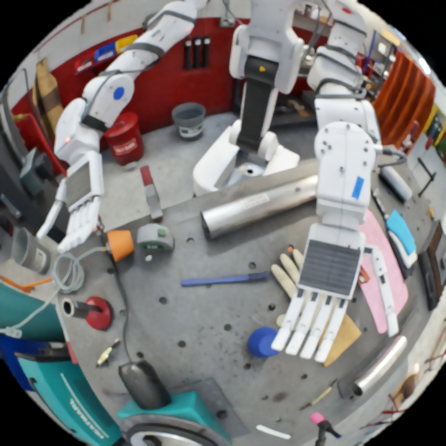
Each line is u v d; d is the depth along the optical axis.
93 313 0.364
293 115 1.782
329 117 0.241
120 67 0.271
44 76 0.551
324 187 0.213
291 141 1.864
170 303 0.411
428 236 0.511
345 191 0.200
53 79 0.686
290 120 1.737
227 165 1.213
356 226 0.225
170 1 0.589
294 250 0.467
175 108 1.593
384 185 0.599
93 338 0.352
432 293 0.378
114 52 0.750
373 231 0.509
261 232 0.489
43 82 0.588
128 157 1.541
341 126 0.210
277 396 0.326
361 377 0.284
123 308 0.395
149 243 0.400
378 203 0.545
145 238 0.395
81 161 0.284
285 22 0.326
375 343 0.371
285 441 0.242
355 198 0.193
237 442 0.251
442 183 2.245
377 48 1.120
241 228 0.490
